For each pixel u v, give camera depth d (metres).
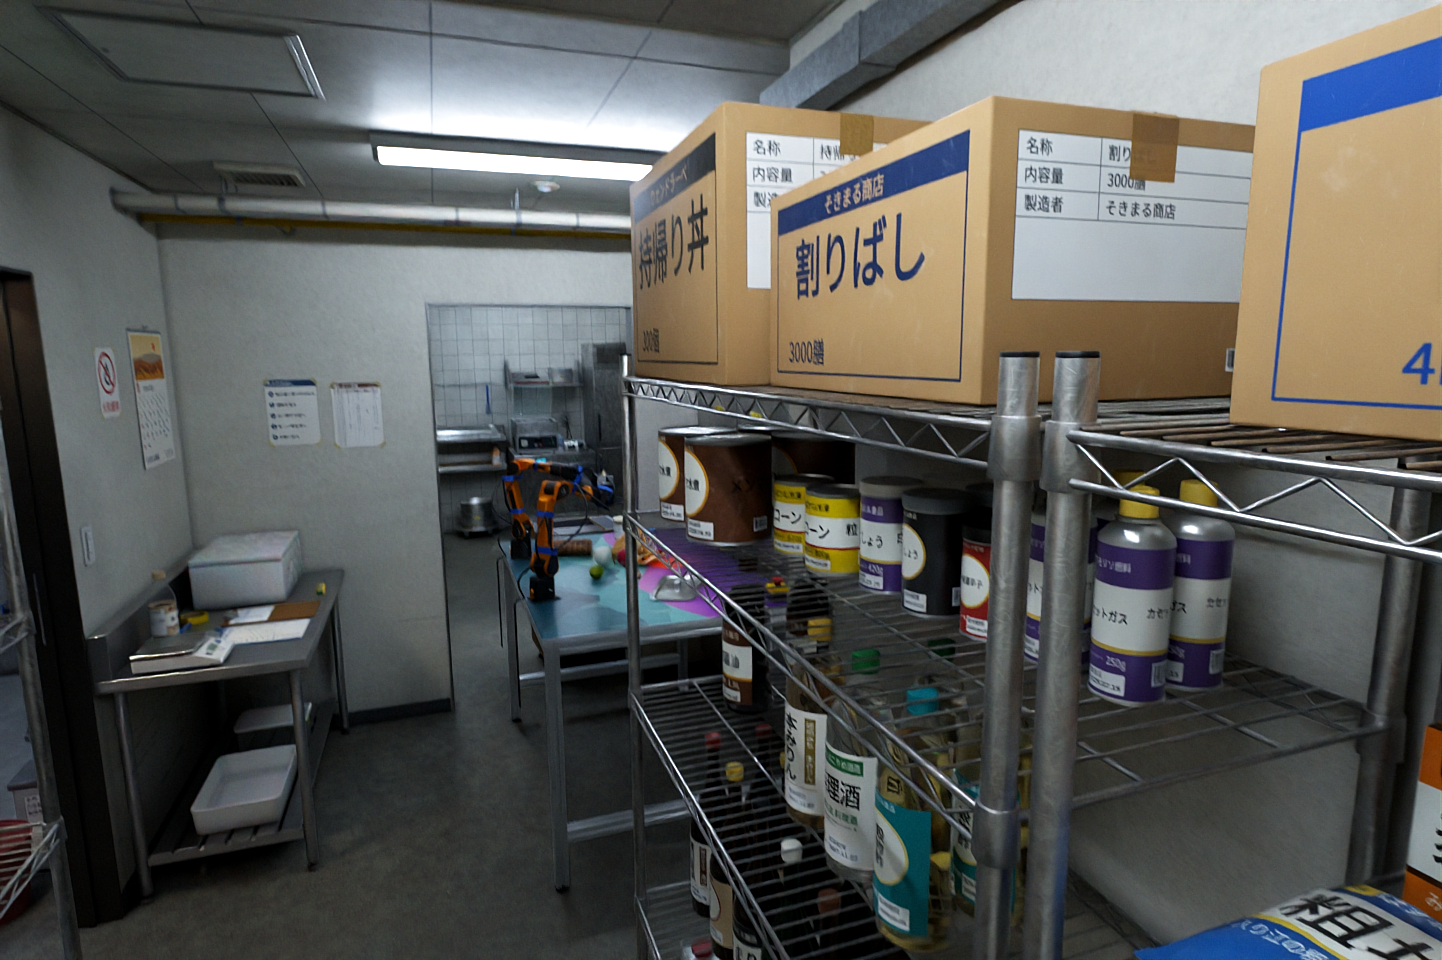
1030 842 0.531
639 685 1.721
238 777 3.149
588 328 8.415
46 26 1.701
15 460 2.338
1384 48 0.387
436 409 8.026
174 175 3.106
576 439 8.544
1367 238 0.399
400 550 3.913
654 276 1.392
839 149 1.075
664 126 2.495
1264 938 0.494
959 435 1.323
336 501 3.784
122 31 1.727
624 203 3.774
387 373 3.777
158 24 1.688
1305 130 0.425
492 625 5.407
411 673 4.016
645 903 1.798
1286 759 0.834
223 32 1.737
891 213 0.762
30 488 2.350
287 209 3.123
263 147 2.702
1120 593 0.731
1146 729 1.001
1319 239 0.421
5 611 3.125
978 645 1.311
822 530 1.169
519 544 3.559
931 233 0.703
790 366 1.004
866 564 1.095
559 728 2.630
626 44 1.829
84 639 2.468
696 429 1.595
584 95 2.188
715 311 1.096
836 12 1.619
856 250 0.828
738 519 1.357
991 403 0.660
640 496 4.284
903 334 0.756
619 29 1.744
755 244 1.057
